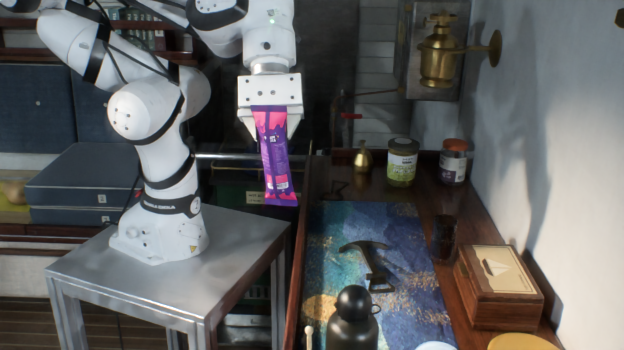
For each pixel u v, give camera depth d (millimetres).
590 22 829
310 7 2390
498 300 888
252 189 1923
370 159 1506
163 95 990
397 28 1844
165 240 1118
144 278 1079
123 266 1117
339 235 1202
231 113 2608
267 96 861
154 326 2192
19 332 2148
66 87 2520
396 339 893
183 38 2480
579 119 856
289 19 885
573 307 858
